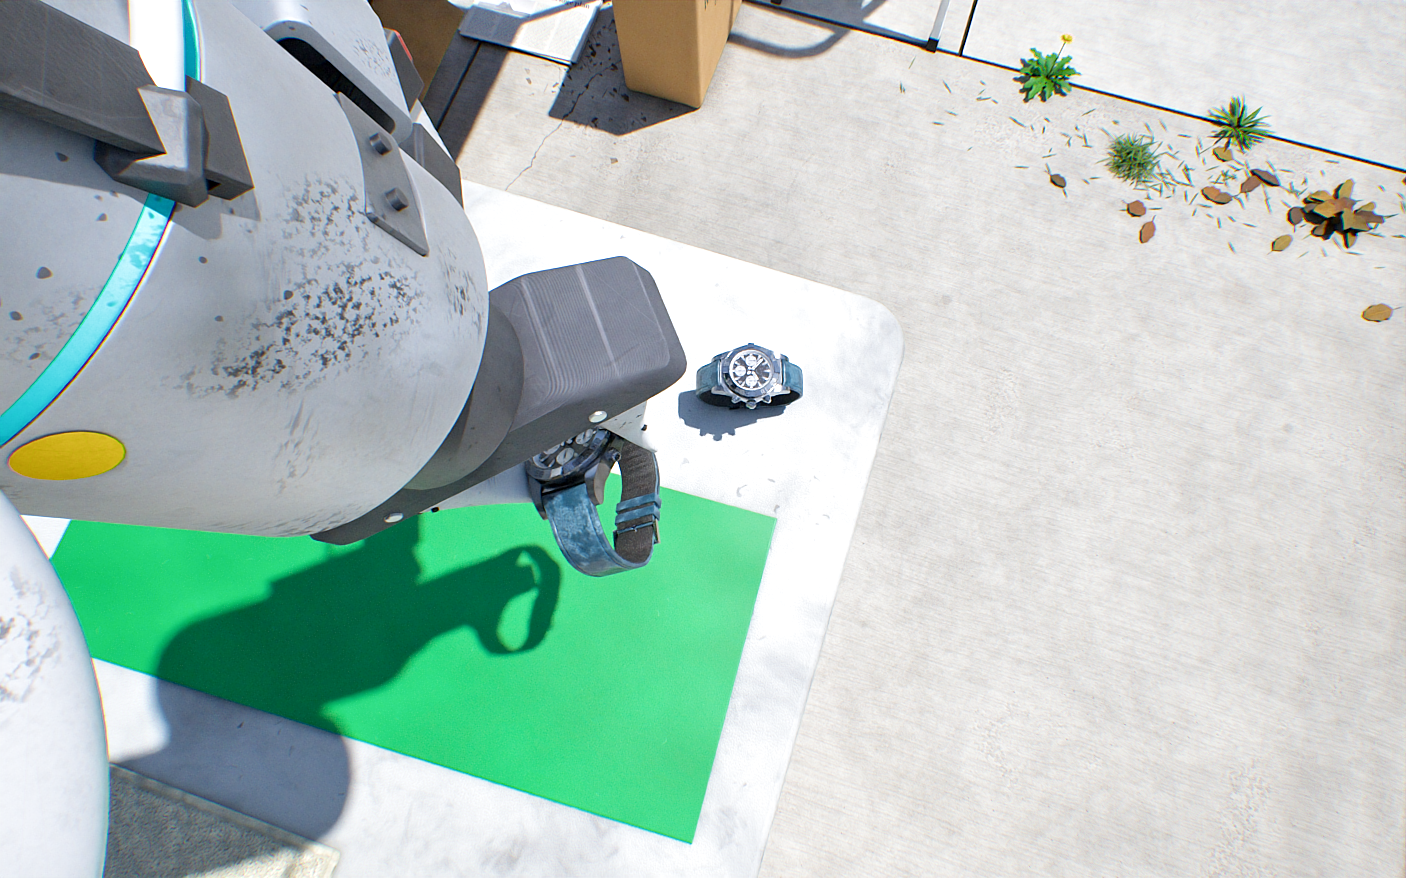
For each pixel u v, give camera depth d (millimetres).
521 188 1505
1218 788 1206
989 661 1259
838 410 604
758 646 556
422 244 137
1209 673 1253
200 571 568
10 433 91
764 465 592
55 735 61
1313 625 1273
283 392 116
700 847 520
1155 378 1392
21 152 77
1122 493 1335
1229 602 1283
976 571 1299
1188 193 1496
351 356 124
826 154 1523
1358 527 1317
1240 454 1353
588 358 207
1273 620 1275
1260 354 1404
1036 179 1506
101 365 93
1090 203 1491
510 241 646
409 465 151
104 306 89
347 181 121
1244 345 1409
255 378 111
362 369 128
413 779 532
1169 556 1305
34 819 58
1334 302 1432
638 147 1529
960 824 1193
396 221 131
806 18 1614
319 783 532
